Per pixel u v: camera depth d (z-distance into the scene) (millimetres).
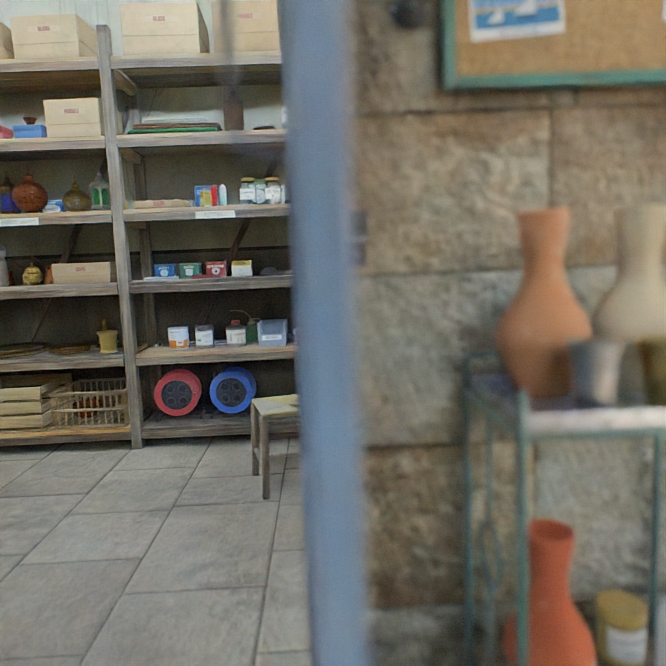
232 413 3278
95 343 3473
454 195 969
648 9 925
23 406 3056
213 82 3232
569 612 859
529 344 827
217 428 3066
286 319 3268
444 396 1009
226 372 3132
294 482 2519
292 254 882
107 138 2872
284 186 3394
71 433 3049
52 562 1914
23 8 3233
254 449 2580
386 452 1021
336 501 371
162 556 1917
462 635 1067
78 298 3437
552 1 919
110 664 1401
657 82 936
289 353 3027
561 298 835
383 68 945
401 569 1047
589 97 958
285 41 523
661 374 752
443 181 966
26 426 3070
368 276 1019
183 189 3379
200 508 2287
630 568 1061
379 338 993
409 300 987
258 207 2936
